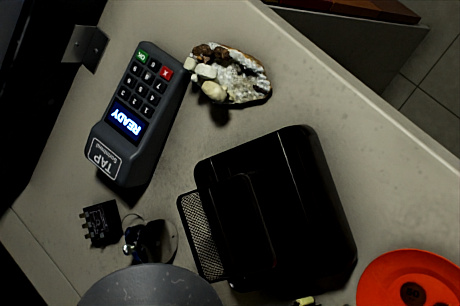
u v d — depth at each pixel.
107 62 0.787
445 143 1.416
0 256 1.001
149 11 0.731
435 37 1.395
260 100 0.654
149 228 0.726
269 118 0.650
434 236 0.561
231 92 0.657
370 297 0.596
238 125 0.676
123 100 0.727
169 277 0.088
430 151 0.552
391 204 0.581
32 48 0.735
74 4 0.733
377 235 0.595
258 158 0.652
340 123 0.601
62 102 0.847
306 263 0.634
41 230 0.925
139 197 0.788
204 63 0.645
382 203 0.587
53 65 0.782
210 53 0.645
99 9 0.770
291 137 0.619
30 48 0.732
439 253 0.561
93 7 0.760
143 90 0.707
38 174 0.910
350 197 0.606
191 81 0.708
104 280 0.088
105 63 0.790
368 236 0.600
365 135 0.587
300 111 0.626
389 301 0.592
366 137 0.586
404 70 1.448
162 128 0.718
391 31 1.208
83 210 0.830
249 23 0.648
